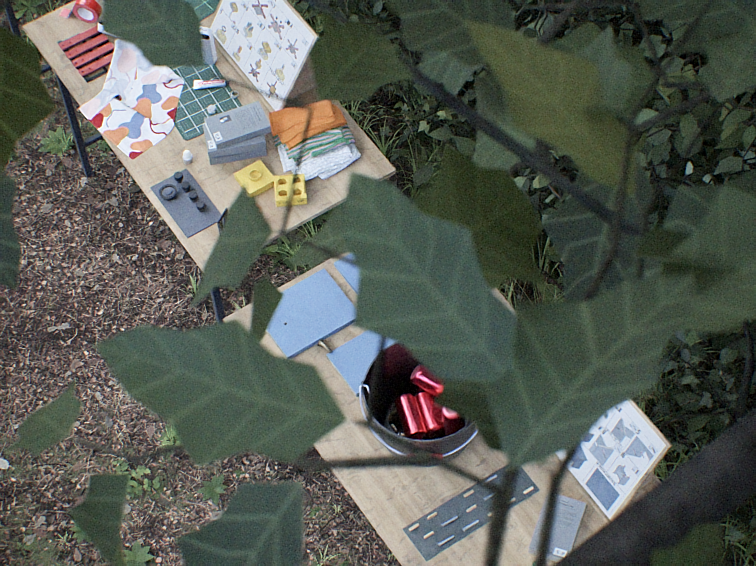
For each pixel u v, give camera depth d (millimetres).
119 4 1275
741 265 1063
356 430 4993
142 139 5586
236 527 1106
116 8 1275
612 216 1403
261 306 1258
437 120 6205
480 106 1768
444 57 1731
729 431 1326
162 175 5507
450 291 1028
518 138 1657
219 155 5465
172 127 5605
